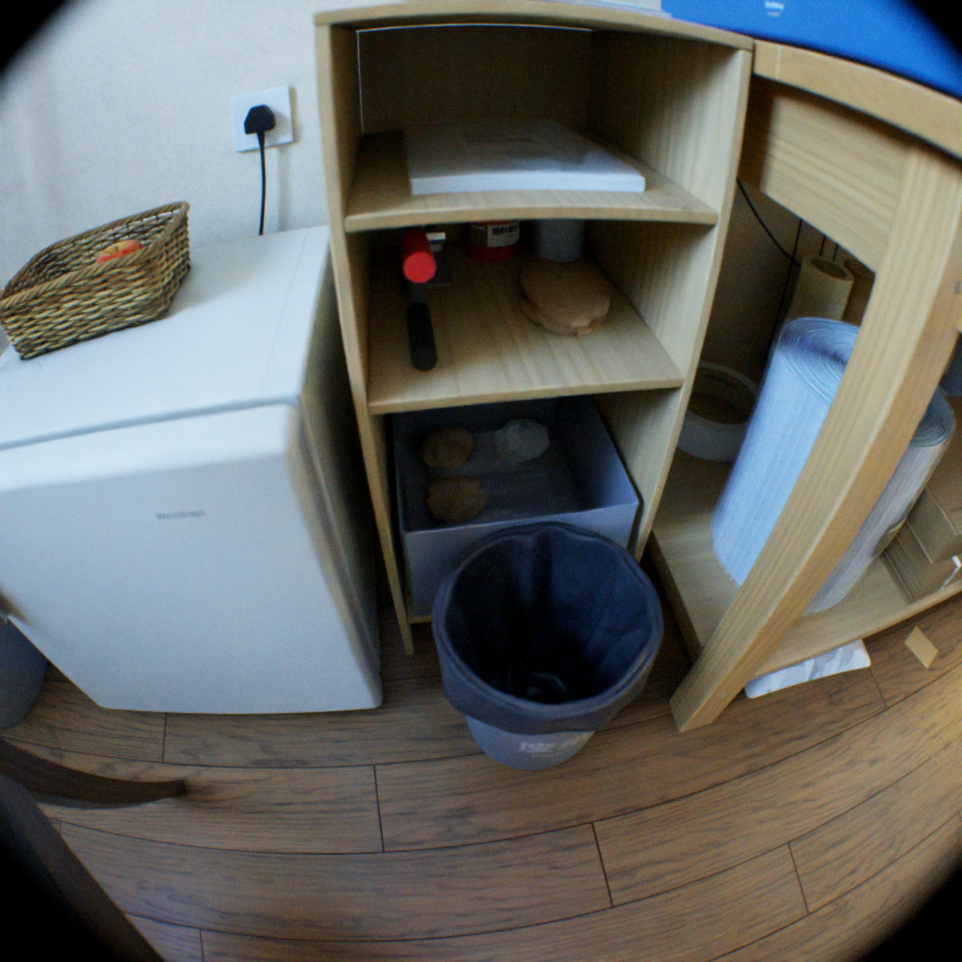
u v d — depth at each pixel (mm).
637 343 569
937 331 268
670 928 487
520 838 597
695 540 750
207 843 552
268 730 693
